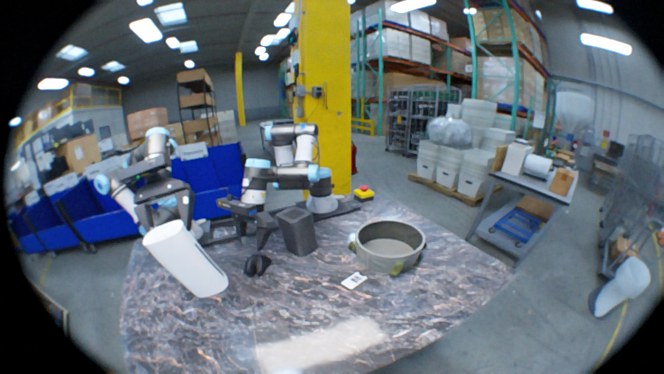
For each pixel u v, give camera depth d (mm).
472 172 2328
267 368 222
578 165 4245
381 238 706
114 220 1209
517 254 1297
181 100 2246
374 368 241
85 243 965
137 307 275
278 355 267
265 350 276
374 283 511
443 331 328
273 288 480
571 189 1067
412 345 300
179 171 2101
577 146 4110
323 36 1187
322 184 788
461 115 2756
